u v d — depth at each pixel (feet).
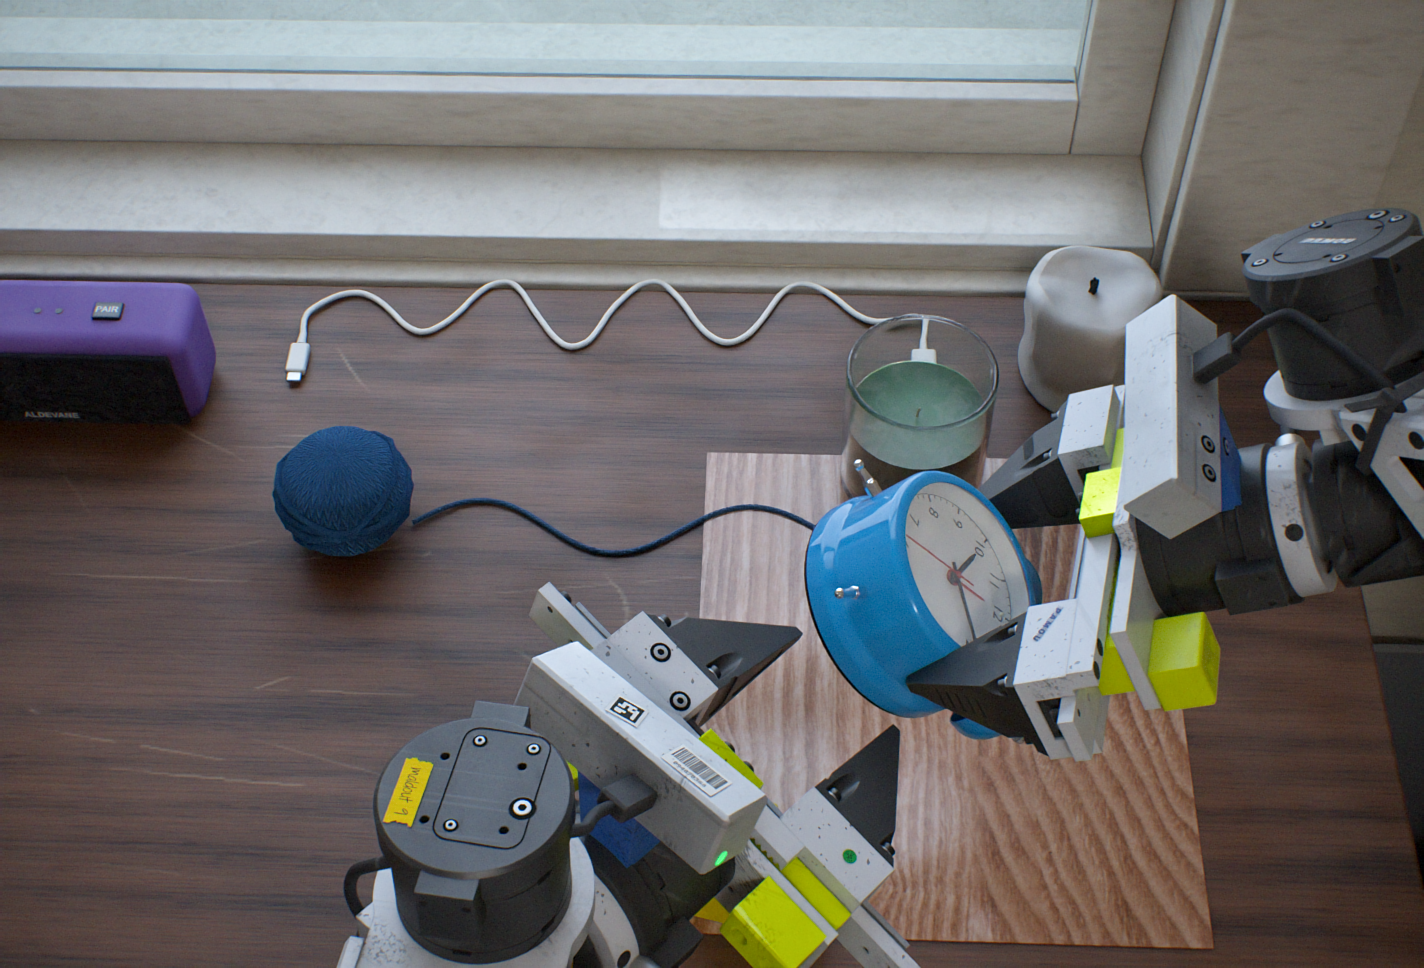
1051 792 3.109
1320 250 2.213
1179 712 3.195
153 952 2.973
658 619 2.409
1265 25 3.249
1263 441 3.544
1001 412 3.598
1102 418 2.639
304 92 3.870
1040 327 3.469
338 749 3.185
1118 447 2.618
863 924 2.275
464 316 3.771
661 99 3.846
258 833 3.094
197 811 3.120
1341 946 2.942
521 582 3.383
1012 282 3.799
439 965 1.962
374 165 3.942
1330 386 2.215
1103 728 2.350
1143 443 2.223
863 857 2.287
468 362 3.698
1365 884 3.004
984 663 2.391
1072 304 3.459
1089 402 2.684
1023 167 3.903
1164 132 3.690
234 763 3.173
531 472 3.532
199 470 3.549
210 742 3.198
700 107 3.858
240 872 3.053
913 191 3.867
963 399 3.382
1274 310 2.227
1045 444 2.682
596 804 2.125
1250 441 3.544
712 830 1.998
